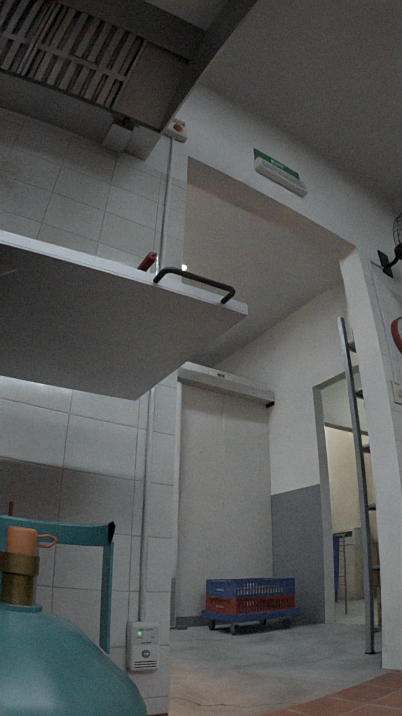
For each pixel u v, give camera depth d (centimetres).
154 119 157.8
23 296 63.6
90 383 95.6
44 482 100.6
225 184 200.5
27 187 131.6
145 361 86.1
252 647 221.9
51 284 61.2
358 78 212.1
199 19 141.5
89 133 153.9
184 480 360.3
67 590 92.3
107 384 96.4
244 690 135.9
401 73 204.2
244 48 201.6
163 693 91.6
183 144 187.1
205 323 73.3
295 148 249.9
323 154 267.2
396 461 180.2
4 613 37.2
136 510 110.4
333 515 603.7
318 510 344.5
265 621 313.0
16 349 79.5
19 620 36.4
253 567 359.7
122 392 101.1
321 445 370.5
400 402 196.0
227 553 352.6
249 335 489.0
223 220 329.6
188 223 333.2
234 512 373.1
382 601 161.9
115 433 116.2
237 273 389.5
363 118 237.6
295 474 381.3
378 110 230.6
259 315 451.5
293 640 237.5
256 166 208.9
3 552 41.8
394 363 208.6
